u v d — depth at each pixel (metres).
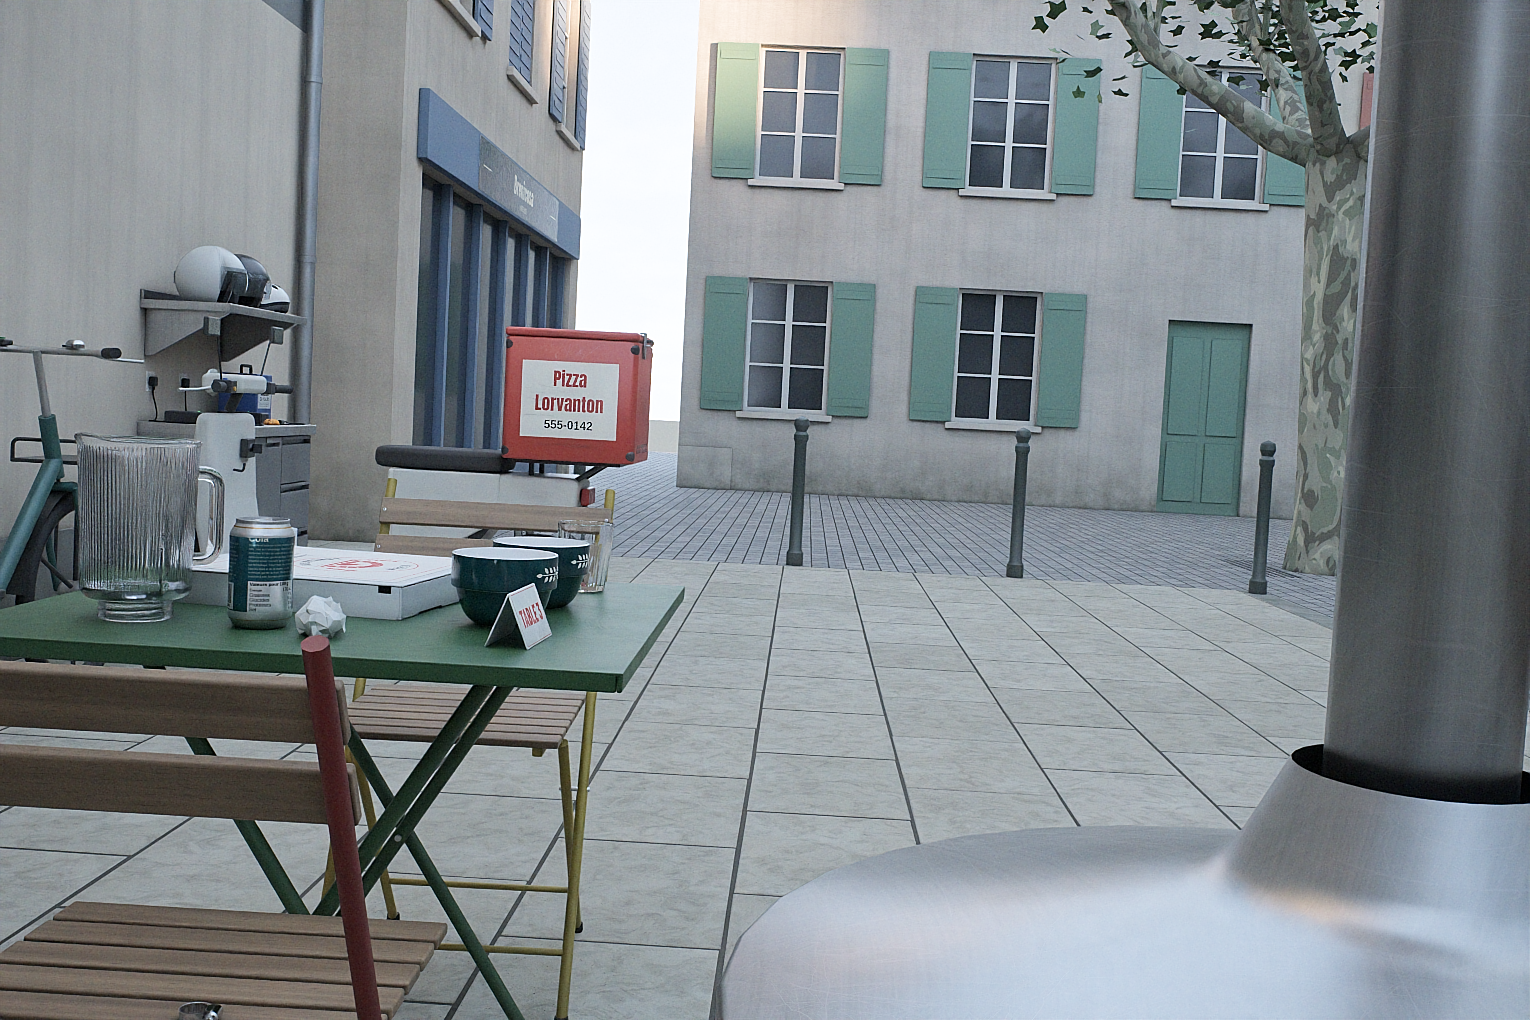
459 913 1.946
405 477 5.044
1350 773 0.459
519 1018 1.950
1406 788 0.446
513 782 3.637
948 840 0.651
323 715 0.902
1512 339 0.433
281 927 1.338
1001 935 0.470
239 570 1.503
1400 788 0.447
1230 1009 0.401
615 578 7.987
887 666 5.615
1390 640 0.448
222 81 6.277
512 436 4.944
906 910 0.514
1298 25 9.552
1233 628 7.236
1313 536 10.424
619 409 4.928
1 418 4.691
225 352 6.414
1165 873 0.495
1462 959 0.410
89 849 2.941
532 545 1.847
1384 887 0.428
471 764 3.794
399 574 1.716
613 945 2.576
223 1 6.239
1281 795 0.471
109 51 5.267
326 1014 1.156
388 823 1.575
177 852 2.957
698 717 4.515
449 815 3.323
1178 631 7.034
